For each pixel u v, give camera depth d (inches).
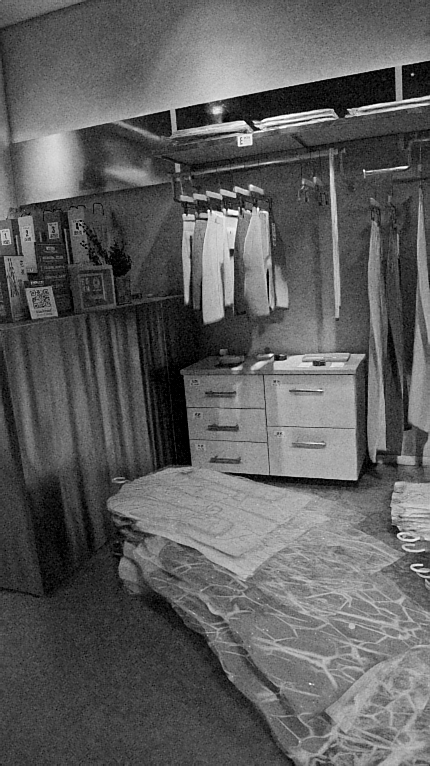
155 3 115.59
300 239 115.49
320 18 104.68
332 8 103.51
